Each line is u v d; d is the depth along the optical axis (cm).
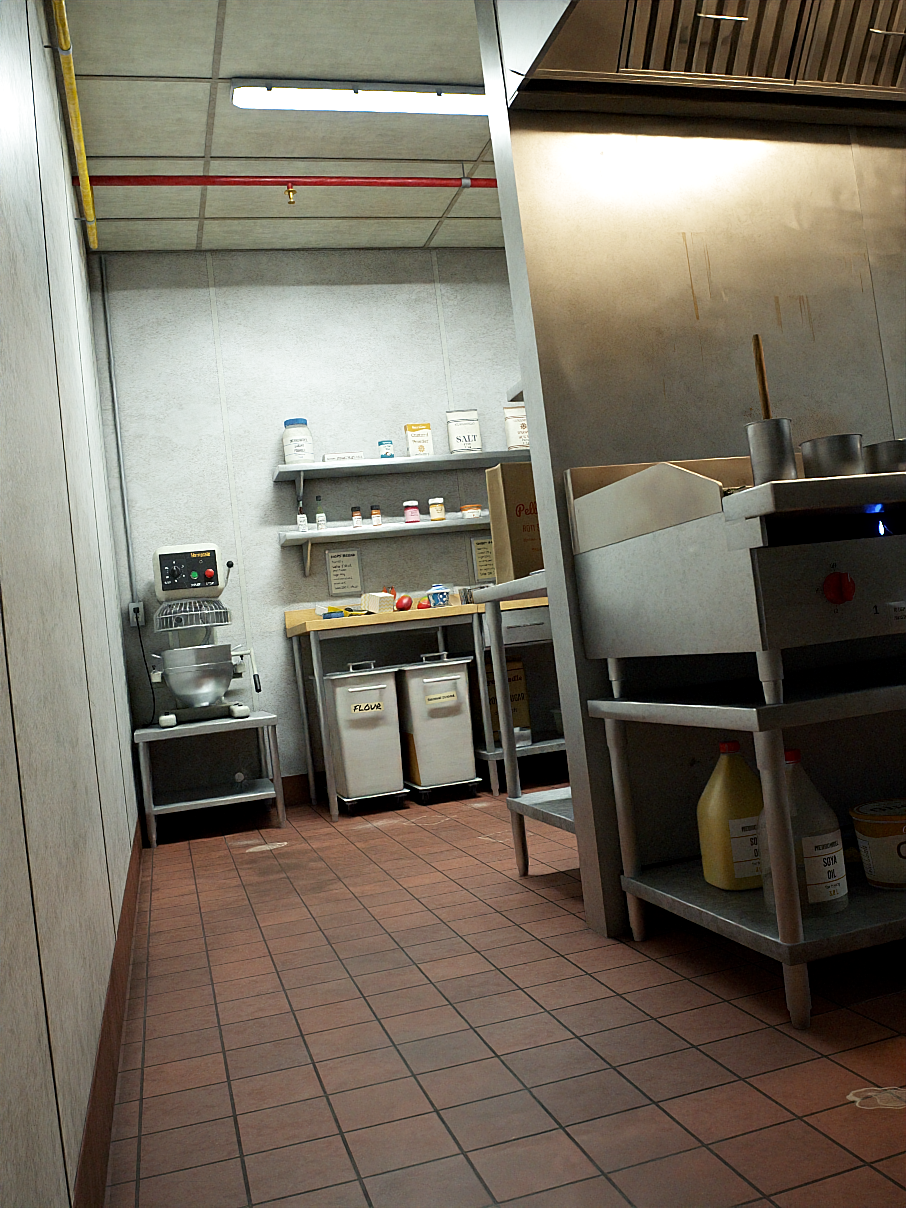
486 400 569.2
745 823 211.3
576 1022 190.1
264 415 535.2
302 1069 182.5
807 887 186.8
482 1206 130.6
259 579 528.9
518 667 535.8
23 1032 96.7
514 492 299.5
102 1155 147.0
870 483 168.3
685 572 192.3
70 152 413.4
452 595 537.2
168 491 519.4
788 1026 176.0
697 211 260.0
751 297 262.6
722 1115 147.2
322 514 521.2
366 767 466.4
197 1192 142.0
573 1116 152.7
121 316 518.6
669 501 195.4
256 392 534.8
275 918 295.2
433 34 363.9
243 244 529.9
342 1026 202.1
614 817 242.7
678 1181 130.9
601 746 242.8
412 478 554.7
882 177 276.9
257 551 529.6
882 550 178.1
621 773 235.4
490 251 575.9
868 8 249.6
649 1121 148.2
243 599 525.8
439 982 222.3
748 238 263.6
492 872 322.6
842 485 166.7
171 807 444.7
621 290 252.5
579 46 235.7
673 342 255.5
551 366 245.8
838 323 269.4
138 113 392.2
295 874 353.8
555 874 310.0
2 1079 83.8
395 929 269.2
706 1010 188.1
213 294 531.8
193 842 444.8
